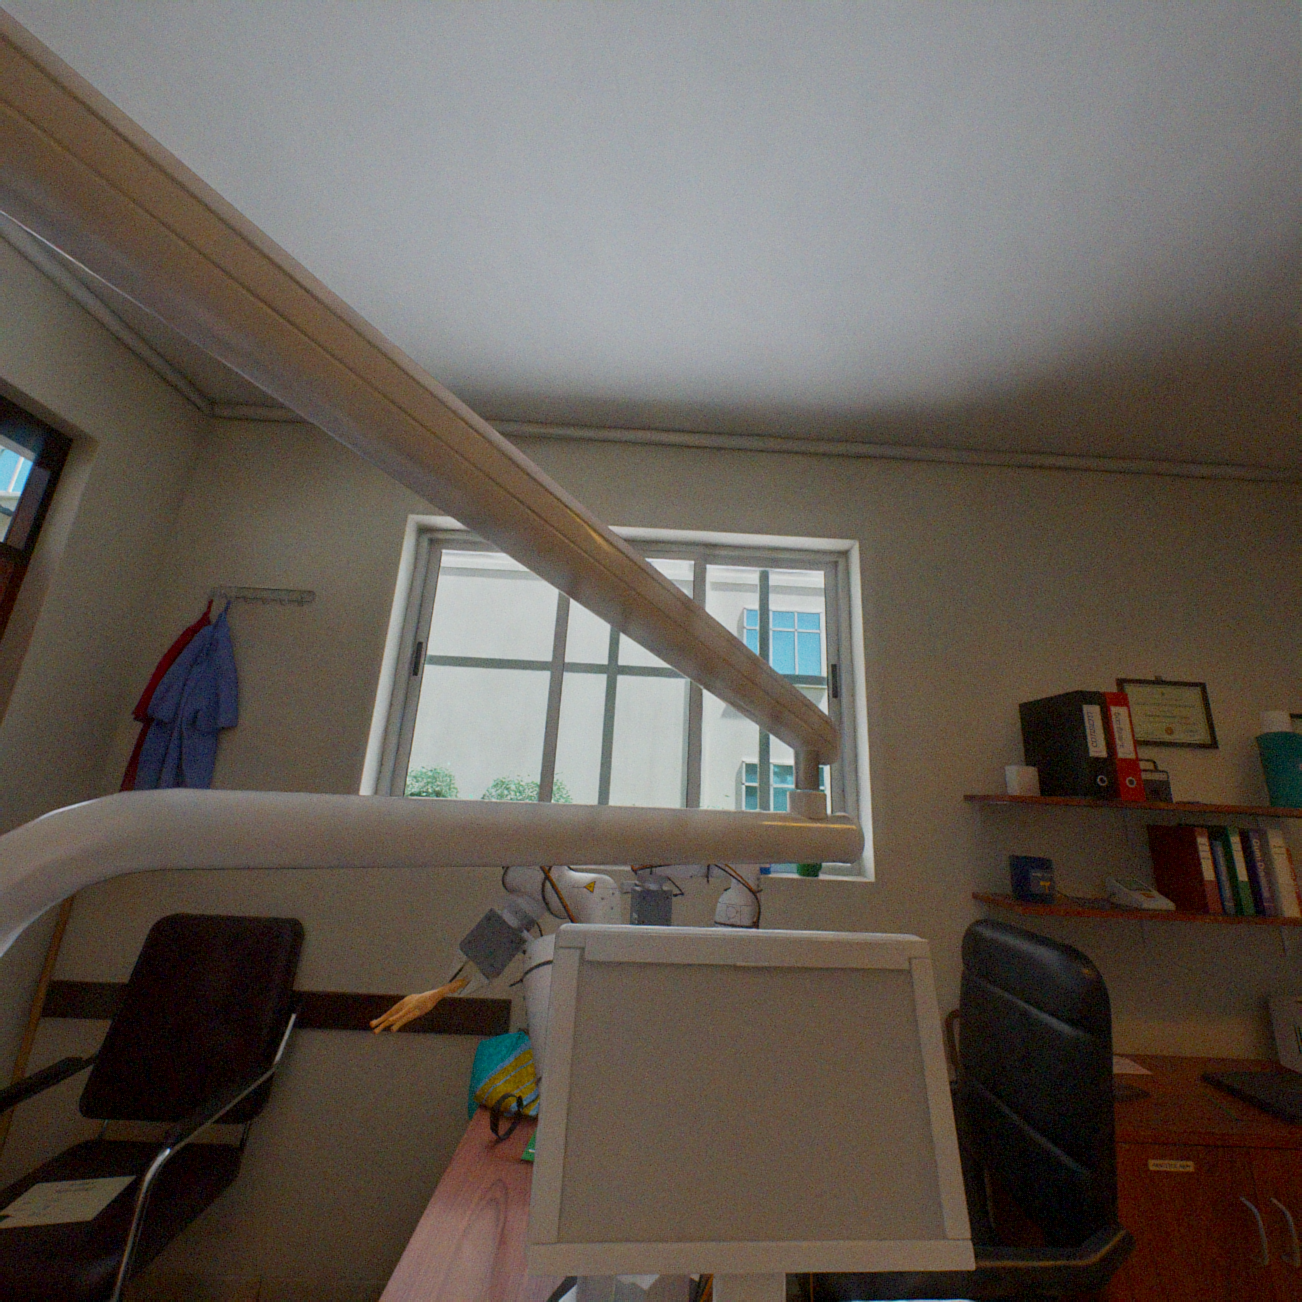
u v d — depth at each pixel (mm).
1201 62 1080
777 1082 499
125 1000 1627
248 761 1913
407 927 1798
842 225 1418
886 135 1223
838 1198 471
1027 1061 1255
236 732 1936
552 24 1072
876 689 2044
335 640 2029
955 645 2096
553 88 1169
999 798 1758
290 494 2169
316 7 1064
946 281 1554
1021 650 2099
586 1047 496
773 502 2224
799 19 1048
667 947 527
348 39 1108
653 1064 496
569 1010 502
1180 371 1825
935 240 1443
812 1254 451
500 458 282
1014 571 2181
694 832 458
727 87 1154
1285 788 1848
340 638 2031
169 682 1841
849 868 1999
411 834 365
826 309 1661
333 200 1418
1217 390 1898
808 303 1644
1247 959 1851
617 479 2229
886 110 1179
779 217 1406
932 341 1756
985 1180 1673
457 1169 1076
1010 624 2124
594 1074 489
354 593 2076
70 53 1151
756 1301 456
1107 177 1282
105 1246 1182
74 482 1775
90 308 1734
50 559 1709
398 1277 835
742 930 553
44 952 1728
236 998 1640
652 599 365
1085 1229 1065
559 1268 434
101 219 176
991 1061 1367
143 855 308
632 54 1109
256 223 1487
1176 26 1033
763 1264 446
